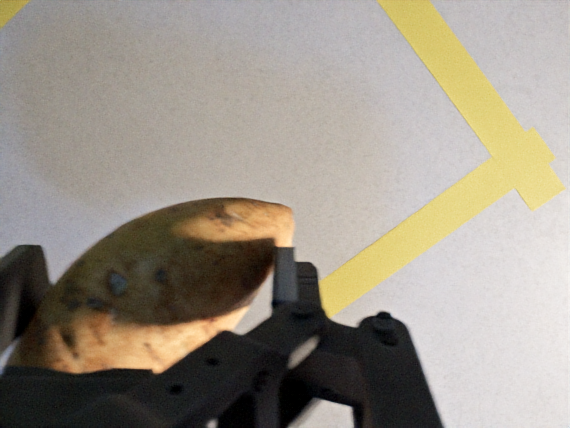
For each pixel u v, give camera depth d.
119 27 0.335
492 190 0.320
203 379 0.081
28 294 0.143
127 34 0.335
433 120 0.318
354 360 0.103
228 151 0.339
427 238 0.330
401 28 0.311
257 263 0.148
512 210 0.320
